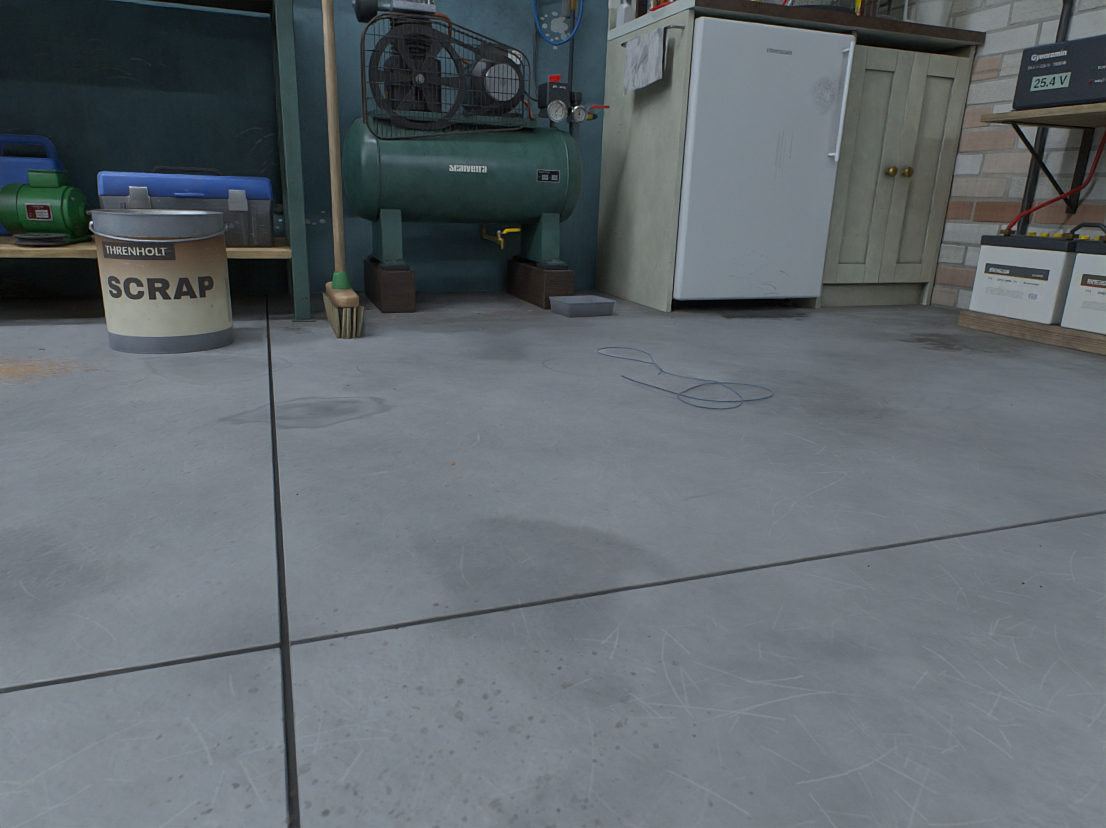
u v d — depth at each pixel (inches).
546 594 27.29
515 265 102.33
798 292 99.13
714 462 41.47
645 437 45.35
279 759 19.08
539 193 91.13
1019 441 47.06
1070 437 48.25
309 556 29.48
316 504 34.28
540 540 31.49
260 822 17.19
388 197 85.73
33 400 48.57
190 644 23.66
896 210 102.36
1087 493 38.84
